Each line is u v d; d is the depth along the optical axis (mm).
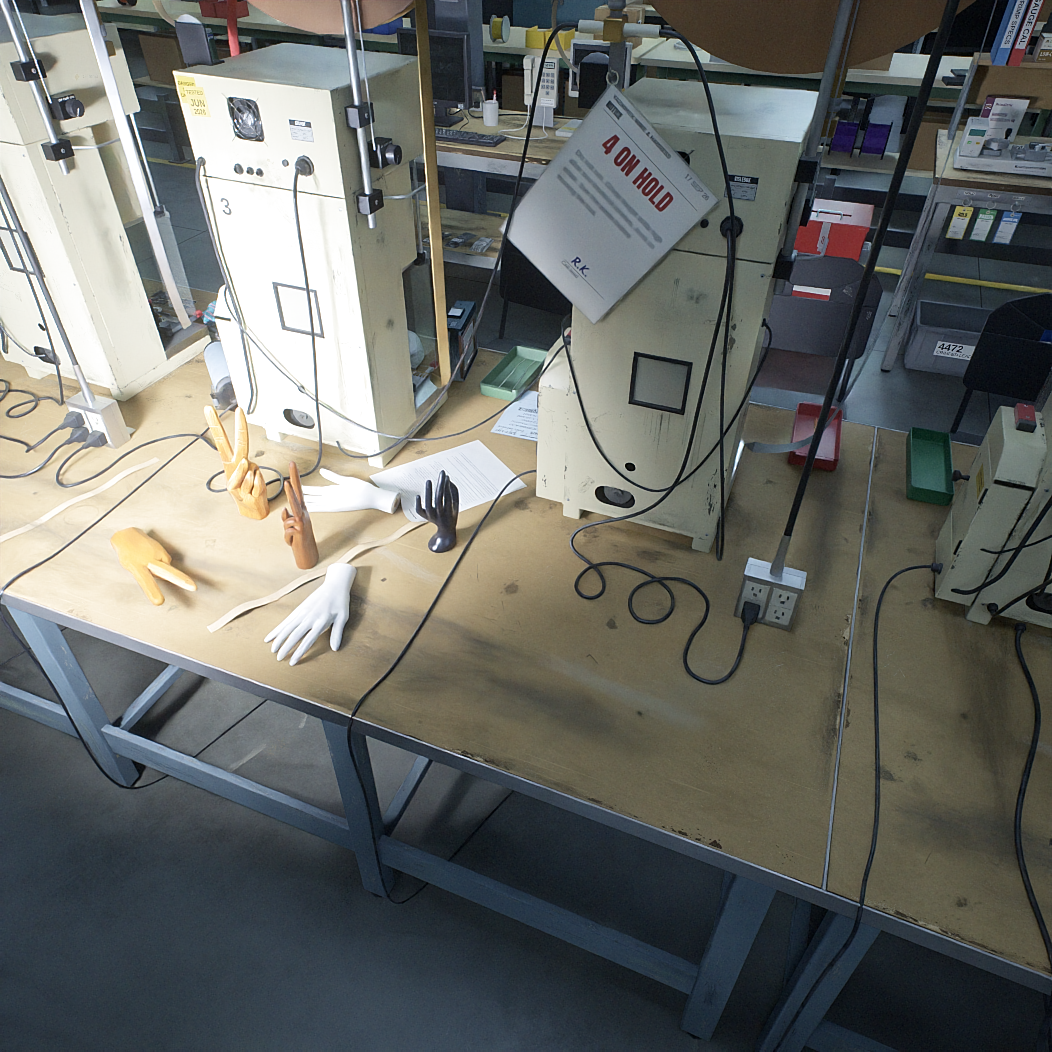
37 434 1852
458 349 1997
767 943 1726
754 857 1080
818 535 1601
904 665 1343
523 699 1279
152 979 1663
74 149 1684
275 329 1626
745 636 1340
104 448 1812
